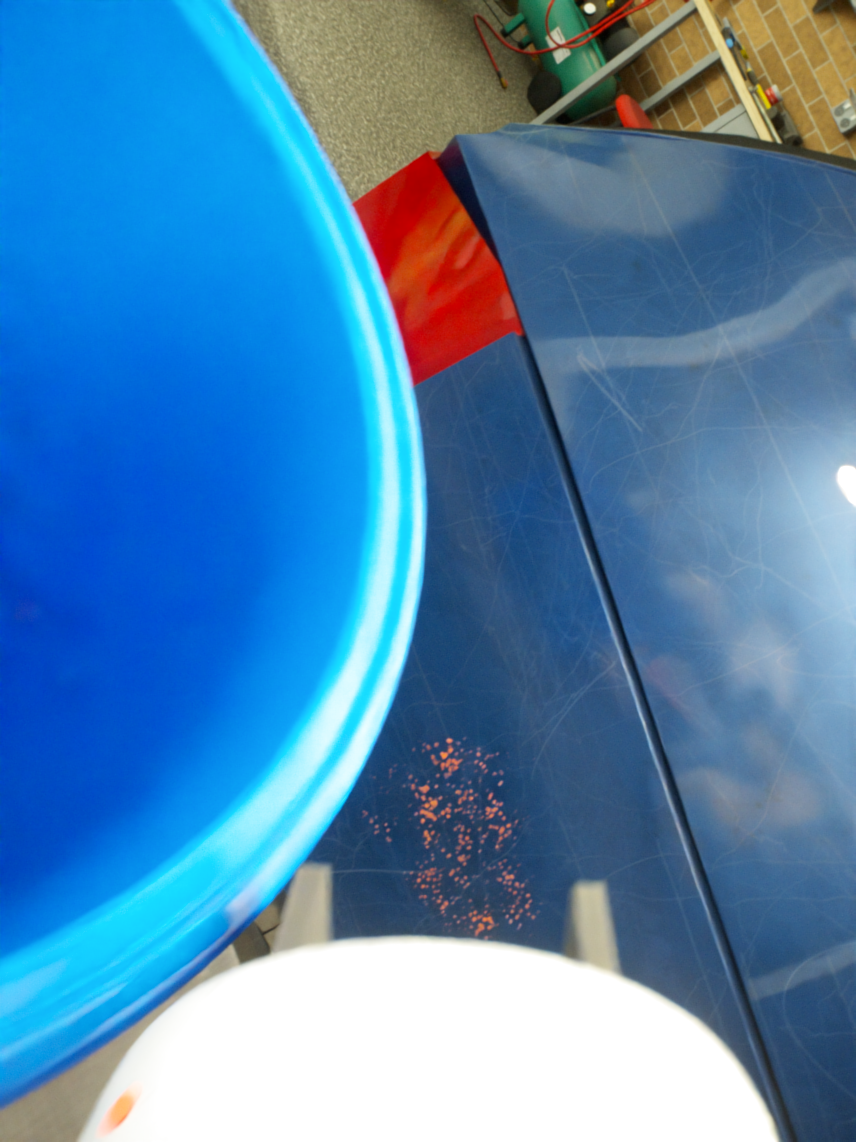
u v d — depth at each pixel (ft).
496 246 2.046
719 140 2.230
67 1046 0.345
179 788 0.541
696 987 1.832
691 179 1.957
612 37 13.389
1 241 0.865
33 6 0.720
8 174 0.822
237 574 0.730
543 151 2.075
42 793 0.696
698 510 1.889
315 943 0.384
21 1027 0.336
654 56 14.085
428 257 2.195
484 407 2.005
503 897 2.029
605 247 1.995
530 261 2.027
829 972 1.784
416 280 2.205
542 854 1.975
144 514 0.852
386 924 2.166
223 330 0.800
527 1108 0.247
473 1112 0.244
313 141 0.750
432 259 2.191
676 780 1.888
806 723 1.806
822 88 12.831
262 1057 0.266
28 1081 0.333
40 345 0.909
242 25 0.730
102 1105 0.289
